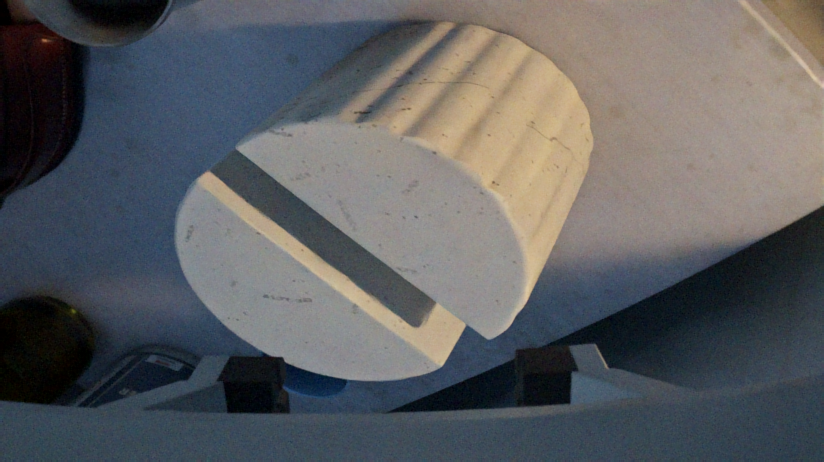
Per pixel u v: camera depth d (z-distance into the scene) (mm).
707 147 409
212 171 368
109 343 630
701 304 510
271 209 371
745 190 411
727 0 375
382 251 343
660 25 392
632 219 439
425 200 325
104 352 638
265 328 385
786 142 393
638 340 527
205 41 479
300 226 374
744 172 407
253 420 122
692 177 418
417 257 338
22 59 474
